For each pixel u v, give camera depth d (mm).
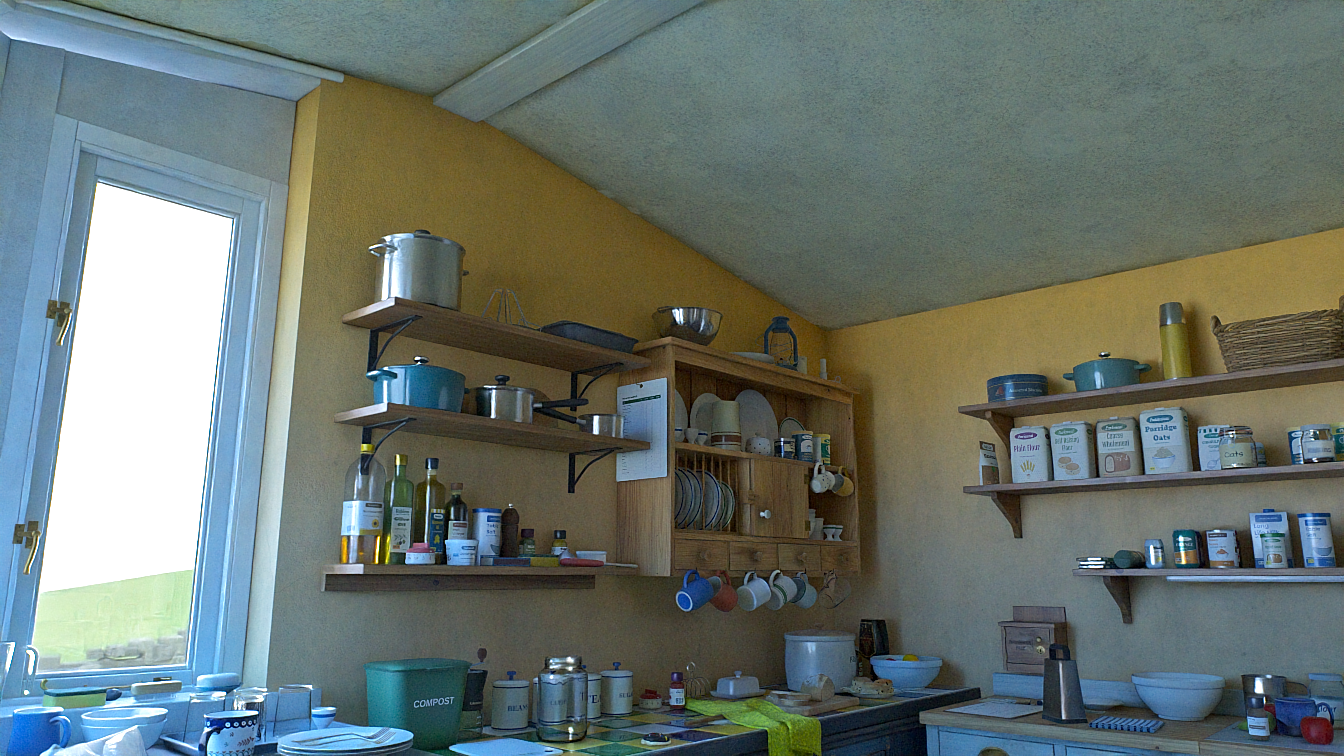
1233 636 2762
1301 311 2774
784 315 3737
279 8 2035
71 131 2002
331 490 2208
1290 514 2712
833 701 2745
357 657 2197
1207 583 2831
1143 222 2837
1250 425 2820
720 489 3002
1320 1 1929
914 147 2601
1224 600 2793
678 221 3168
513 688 2341
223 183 2240
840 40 2218
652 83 2459
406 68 2394
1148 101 2299
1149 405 3027
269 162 2338
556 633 2650
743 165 2789
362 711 2187
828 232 3123
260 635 2084
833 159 2704
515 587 2542
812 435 3504
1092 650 3026
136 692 1856
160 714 1722
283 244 2335
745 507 3052
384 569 2075
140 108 2123
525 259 2761
